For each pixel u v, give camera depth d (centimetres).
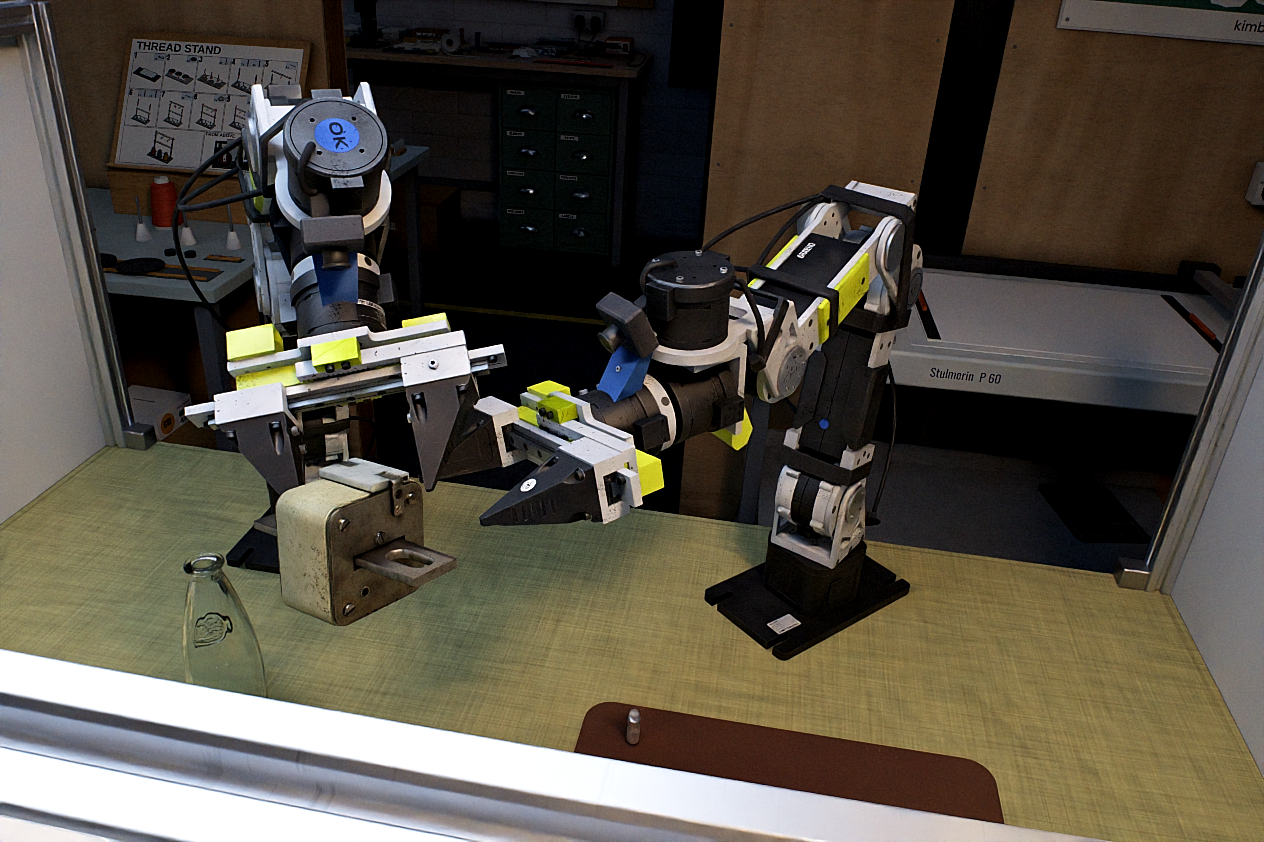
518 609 104.5
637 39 451.4
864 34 204.0
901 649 101.9
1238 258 214.7
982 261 217.6
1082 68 201.3
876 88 208.6
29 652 94.3
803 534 102.1
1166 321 197.2
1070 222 216.1
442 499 122.9
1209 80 199.0
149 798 13.5
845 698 95.0
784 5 203.4
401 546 58.0
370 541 56.9
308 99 60.9
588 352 364.7
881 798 83.9
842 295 79.6
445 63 409.3
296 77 217.6
